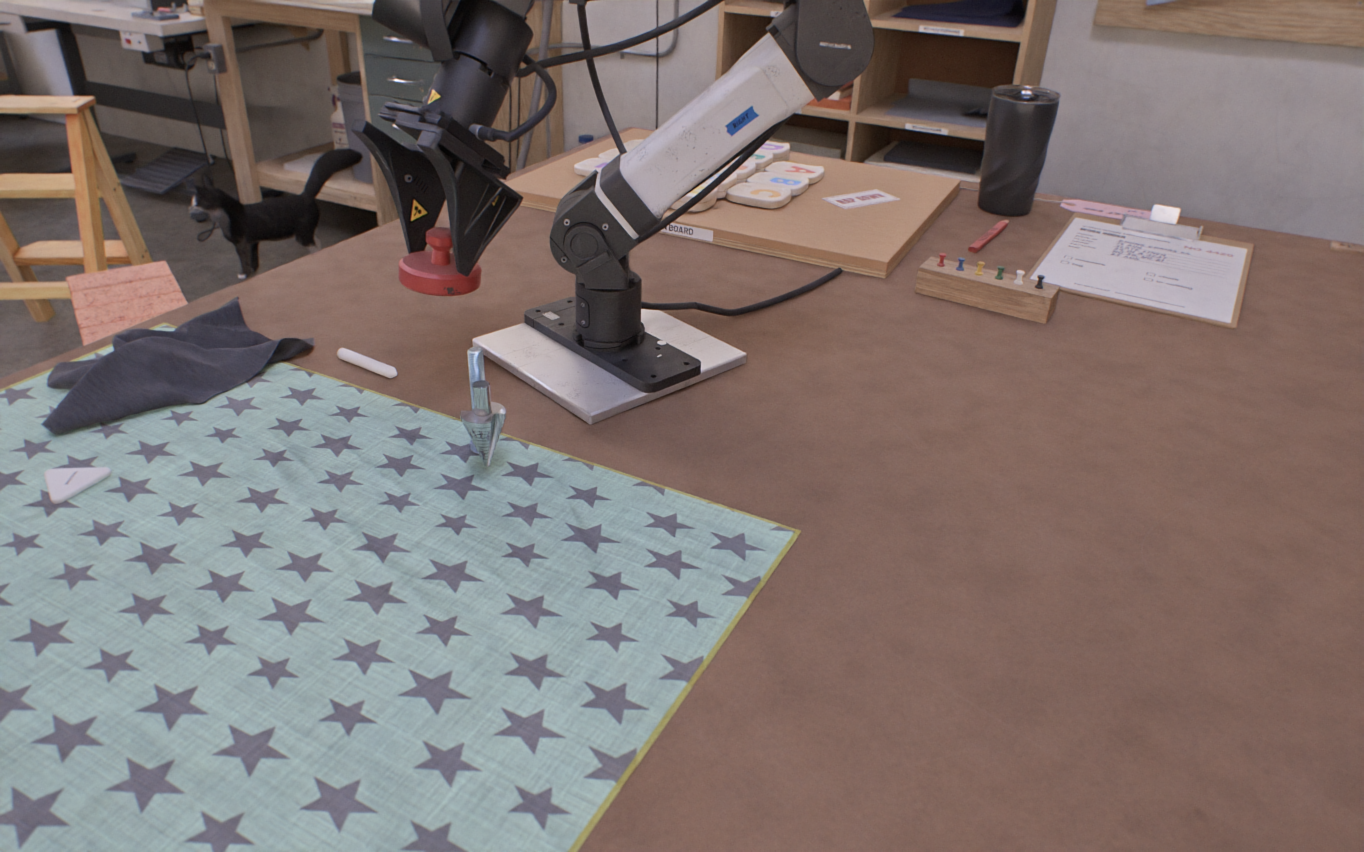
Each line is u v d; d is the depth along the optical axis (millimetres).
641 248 1211
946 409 873
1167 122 2777
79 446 783
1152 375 942
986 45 2915
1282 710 568
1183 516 737
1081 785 518
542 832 484
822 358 956
